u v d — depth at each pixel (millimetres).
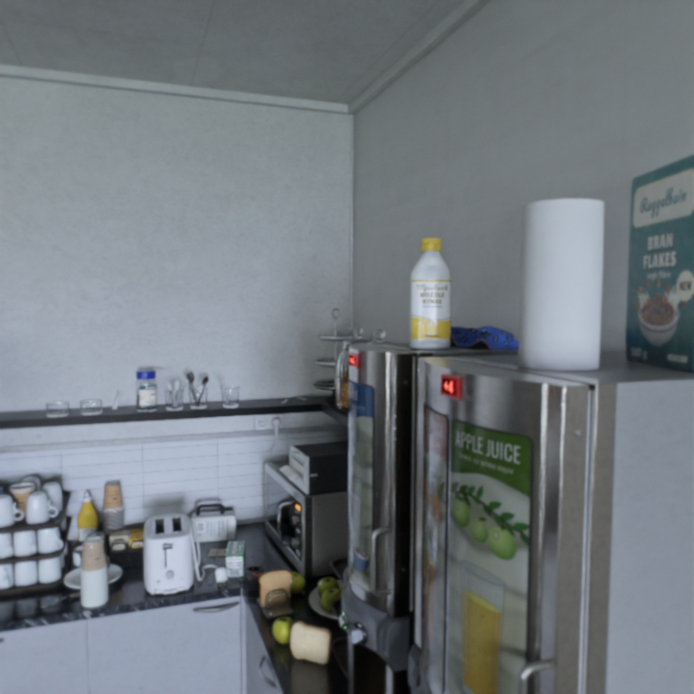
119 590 2092
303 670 1642
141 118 2467
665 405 750
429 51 2054
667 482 760
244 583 2147
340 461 2181
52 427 2442
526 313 878
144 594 2064
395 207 2344
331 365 2602
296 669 1647
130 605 1998
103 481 2512
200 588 2109
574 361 846
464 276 1871
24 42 2073
